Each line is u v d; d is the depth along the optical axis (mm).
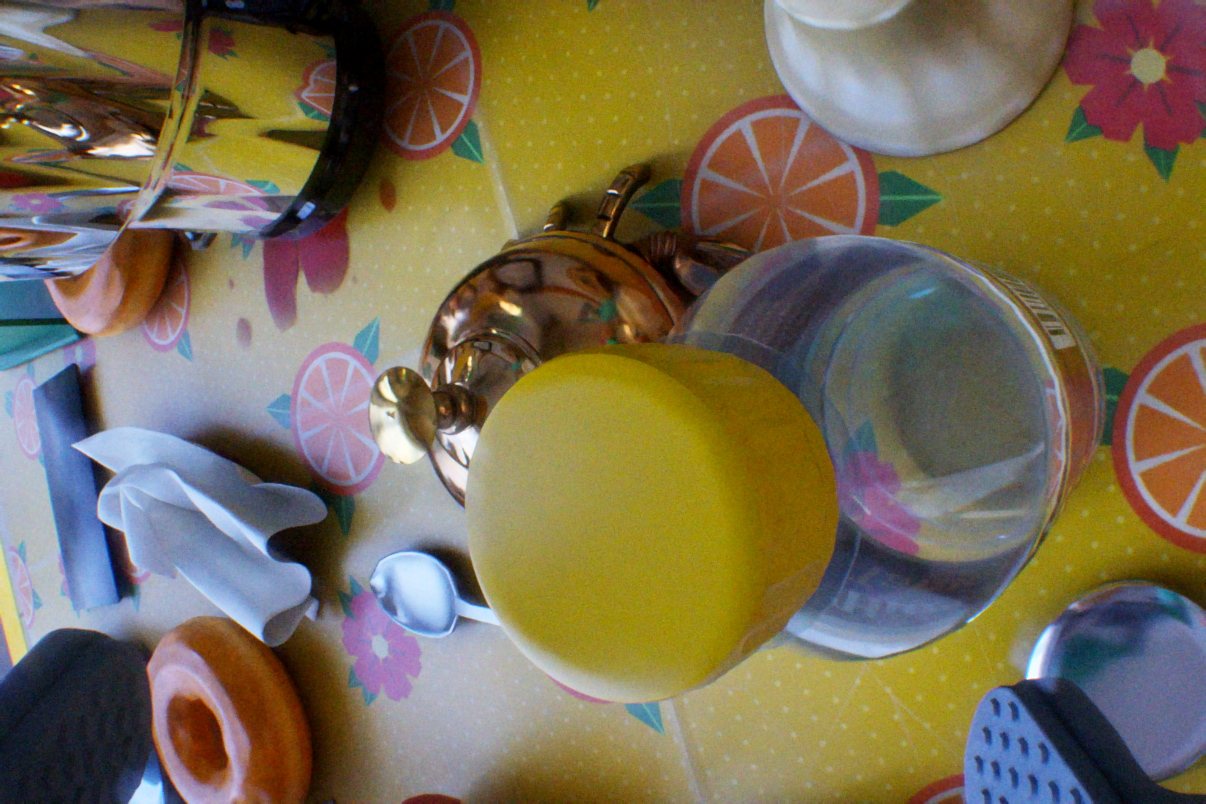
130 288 394
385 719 353
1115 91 196
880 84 207
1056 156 206
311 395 363
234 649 366
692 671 76
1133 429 200
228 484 383
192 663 368
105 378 464
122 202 240
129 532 413
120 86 218
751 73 250
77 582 489
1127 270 198
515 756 315
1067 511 210
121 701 97
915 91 206
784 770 257
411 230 326
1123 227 198
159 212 278
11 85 193
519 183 297
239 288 387
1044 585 214
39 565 539
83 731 86
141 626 462
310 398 363
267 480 384
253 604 354
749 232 254
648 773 284
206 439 409
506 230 302
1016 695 98
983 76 201
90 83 211
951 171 221
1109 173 199
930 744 232
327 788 379
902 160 228
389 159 330
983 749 103
